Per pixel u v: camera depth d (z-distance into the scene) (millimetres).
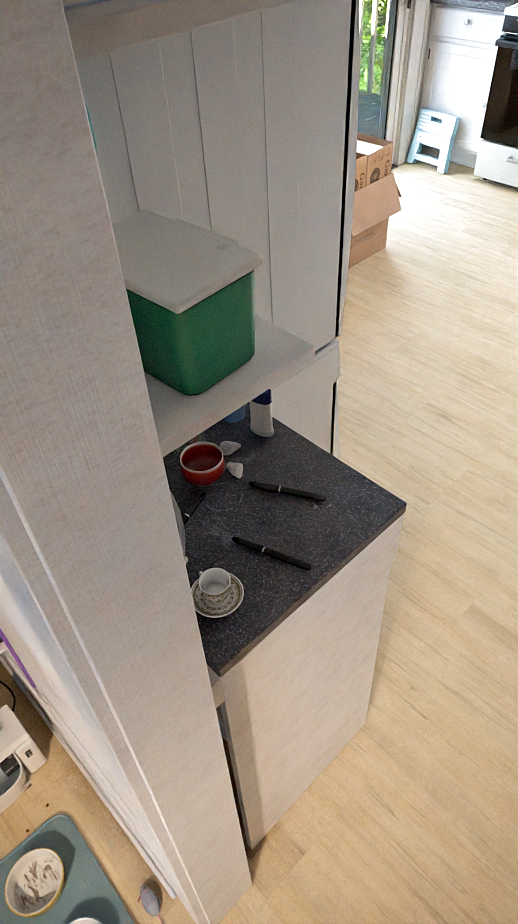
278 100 1108
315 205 1305
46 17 321
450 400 2731
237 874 1398
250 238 1222
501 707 1804
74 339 423
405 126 4350
